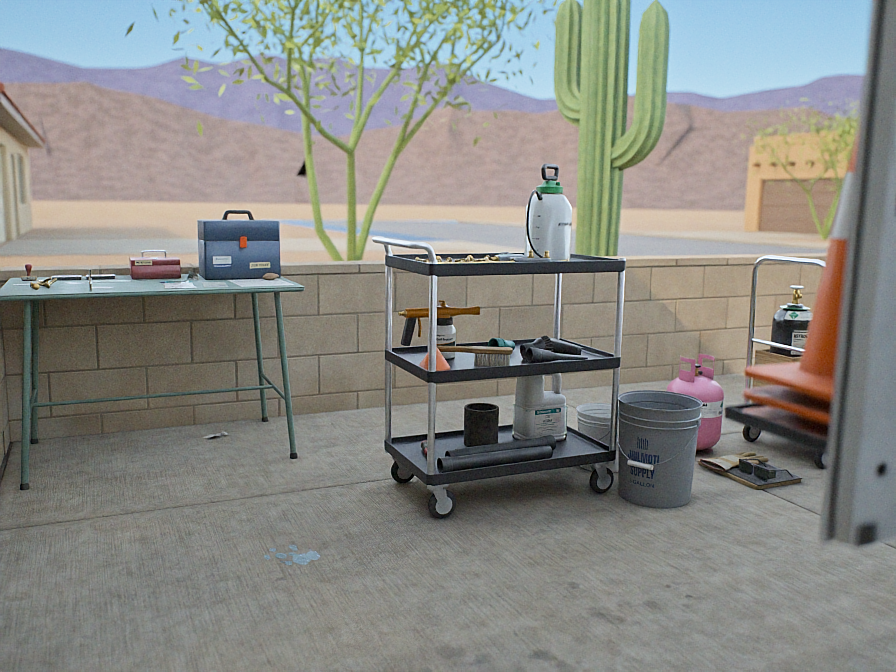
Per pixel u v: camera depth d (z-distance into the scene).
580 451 2.995
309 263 4.005
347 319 4.045
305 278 3.924
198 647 1.922
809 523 2.733
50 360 3.518
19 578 2.251
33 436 3.460
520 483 3.079
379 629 2.016
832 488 1.167
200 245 3.490
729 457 3.284
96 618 2.045
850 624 2.075
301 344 3.968
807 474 3.233
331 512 2.764
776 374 1.423
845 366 1.139
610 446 2.945
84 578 2.258
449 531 2.621
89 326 3.563
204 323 3.761
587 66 7.302
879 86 1.062
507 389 4.489
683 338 4.947
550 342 2.932
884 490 1.156
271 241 3.489
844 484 1.145
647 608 2.142
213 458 3.314
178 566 2.341
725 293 5.029
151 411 3.725
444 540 2.551
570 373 4.650
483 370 2.667
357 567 2.354
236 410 3.887
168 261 3.426
